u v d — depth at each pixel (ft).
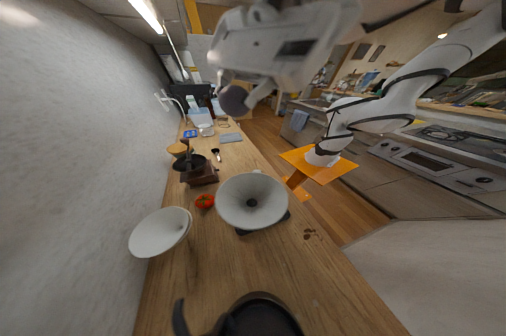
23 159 0.450
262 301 0.610
